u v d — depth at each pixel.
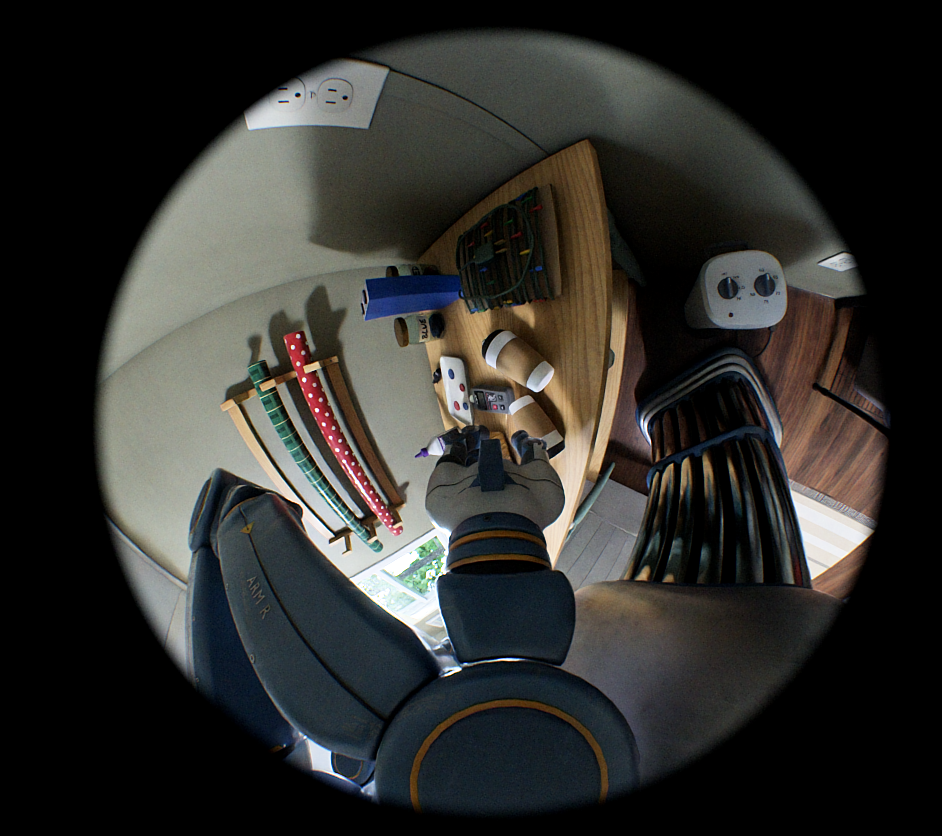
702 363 0.415
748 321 0.119
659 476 0.330
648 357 0.657
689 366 0.467
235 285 0.140
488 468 0.101
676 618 0.070
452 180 0.150
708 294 0.154
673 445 0.351
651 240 0.274
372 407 0.539
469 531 0.086
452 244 0.297
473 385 0.455
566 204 0.134
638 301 0.586
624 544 0.659
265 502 0.076
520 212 0.146
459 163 0.118
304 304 0.310
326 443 0.463
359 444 0.528
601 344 0.197
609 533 0.728
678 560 0.140
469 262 0.232
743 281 0.100
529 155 0.106
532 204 0.145
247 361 0.249
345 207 0.139
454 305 0.381
